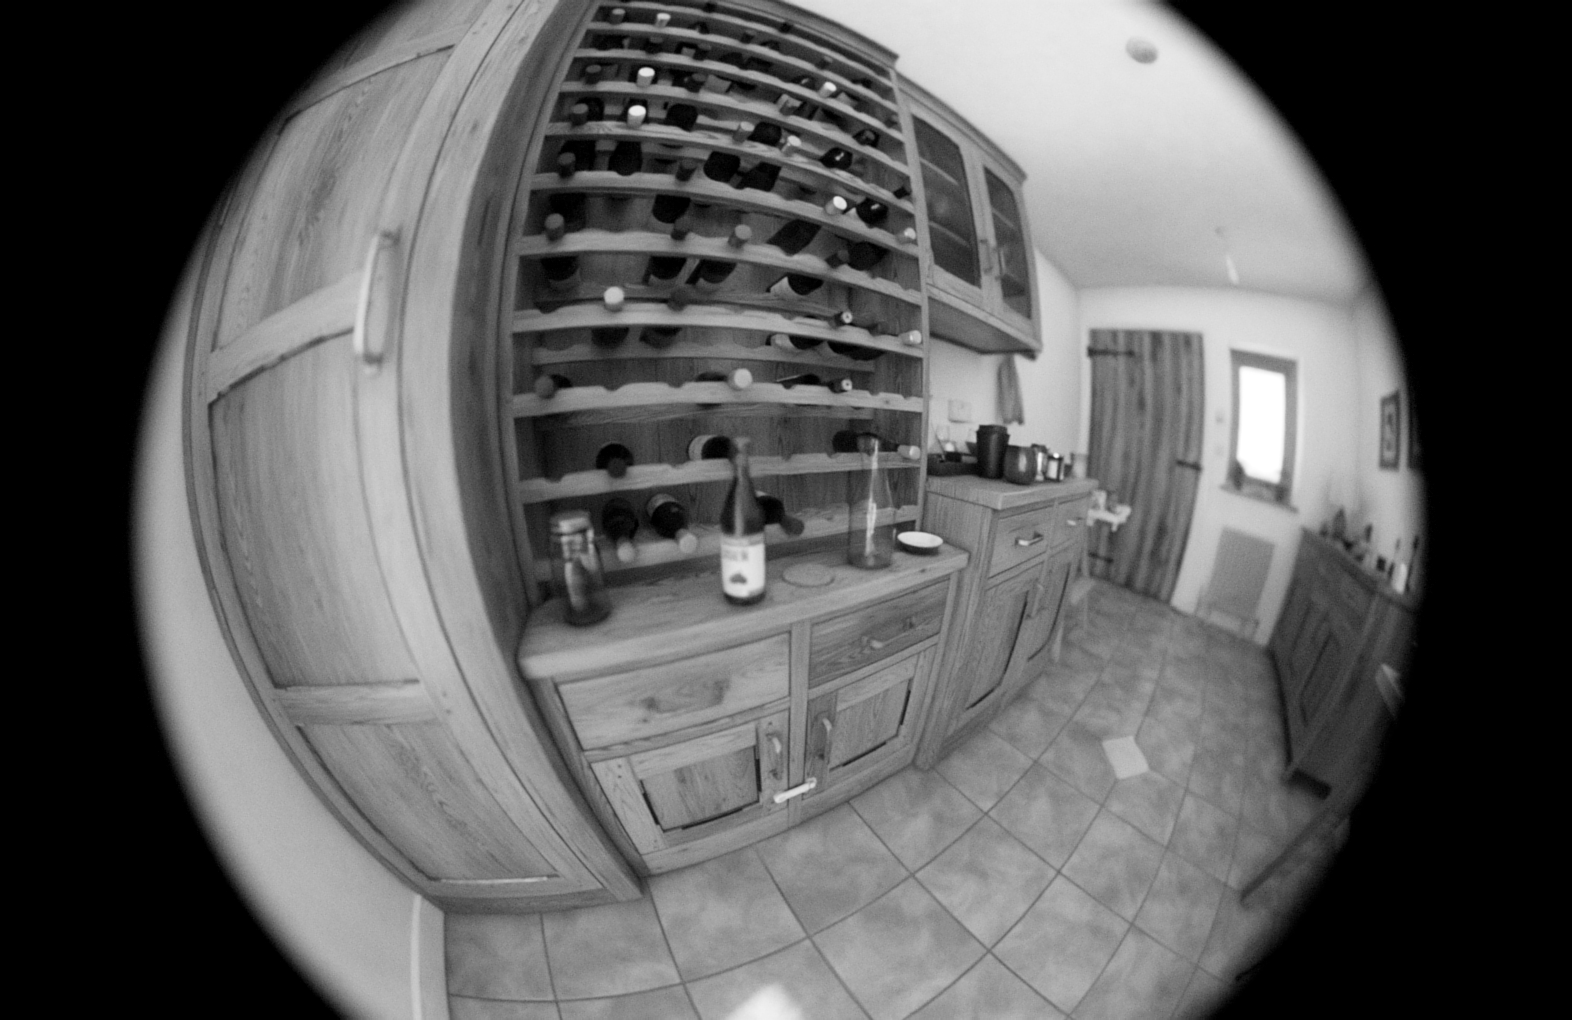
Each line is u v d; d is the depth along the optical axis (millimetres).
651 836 602
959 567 778
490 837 375
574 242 411
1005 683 1084
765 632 593
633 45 353
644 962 398
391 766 274
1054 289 1739
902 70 527
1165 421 1577
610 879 510
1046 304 1705
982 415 1556
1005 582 849
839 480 1129
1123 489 2004
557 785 416
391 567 259
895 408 784
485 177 205
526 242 372
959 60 407
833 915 552
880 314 882
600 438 784
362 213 116
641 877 626
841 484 1137
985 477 931
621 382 772
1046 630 1202
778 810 765
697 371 849
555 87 249
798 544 859
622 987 319
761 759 676
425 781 308
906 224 708
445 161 150
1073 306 1928
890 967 394
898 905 556
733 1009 310
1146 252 1032
